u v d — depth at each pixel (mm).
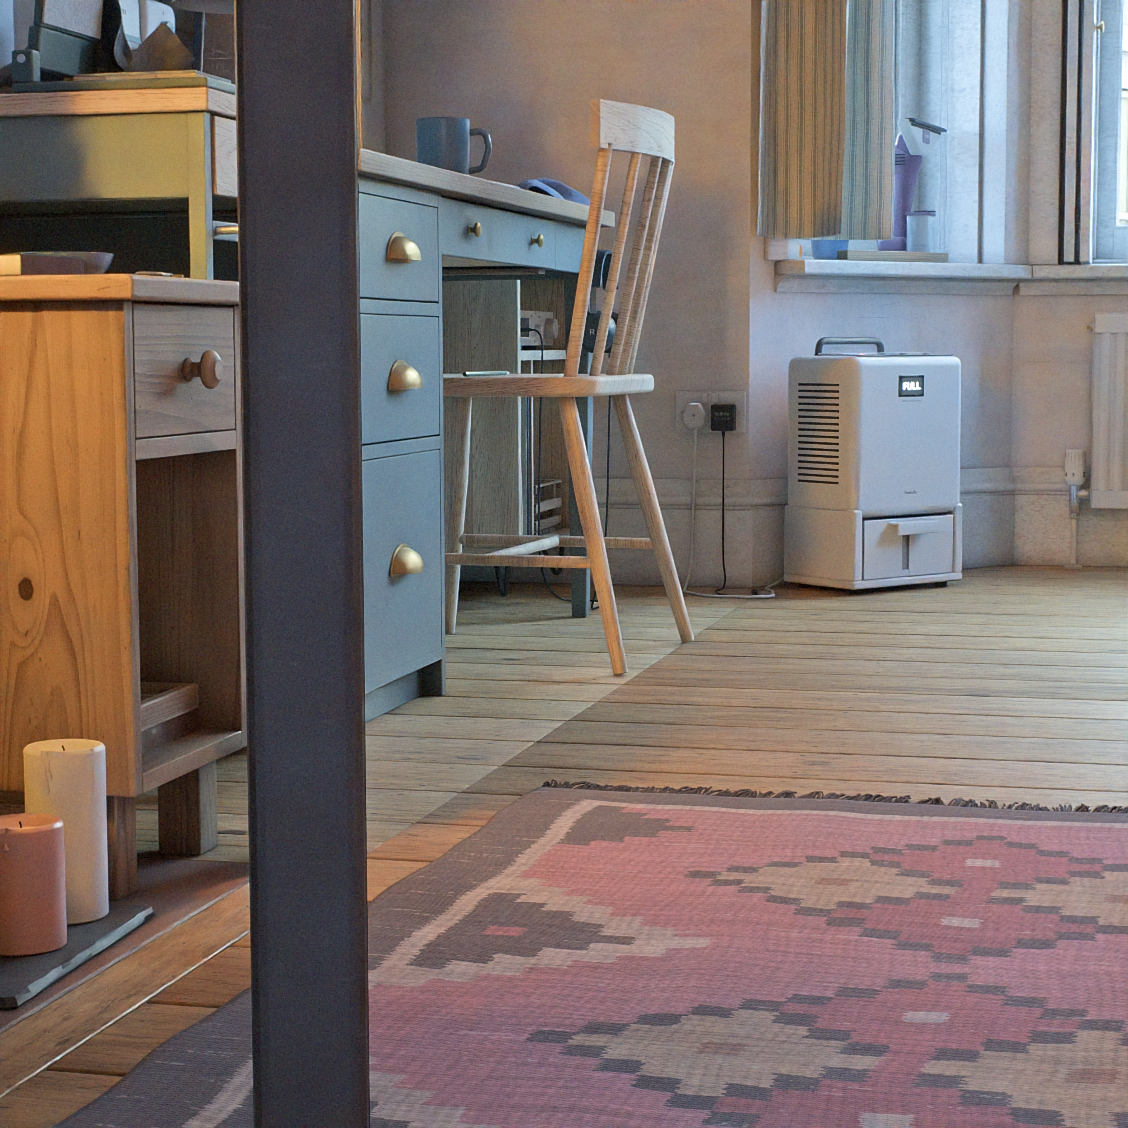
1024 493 5136
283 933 740
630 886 2073
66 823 1926
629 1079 1522
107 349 1986
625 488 4749
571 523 4169
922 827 2321
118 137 2485
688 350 4705
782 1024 1650
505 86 4746
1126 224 5248
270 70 713
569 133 4723
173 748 2163
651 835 2288
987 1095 1493
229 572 2249
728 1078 1529
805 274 4662
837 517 4544
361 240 2877
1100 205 5246
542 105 4731
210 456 2242
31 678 2033
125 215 2810
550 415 4735
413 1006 1699
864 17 4693
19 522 2022
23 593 2027
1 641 2037
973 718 3042
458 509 3884
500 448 4278
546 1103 1478
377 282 2941
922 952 1844
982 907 1988
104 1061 1594
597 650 3733
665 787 2532
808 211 4664
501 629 4015
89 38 2661
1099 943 1870
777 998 1716
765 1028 1641
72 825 1927
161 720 2164
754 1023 1653
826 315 4792
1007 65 4950
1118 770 2667
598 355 3532
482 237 3446
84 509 2005
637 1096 1489
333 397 724
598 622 4112
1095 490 5018
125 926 1936
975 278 4994
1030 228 5025
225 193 2506
